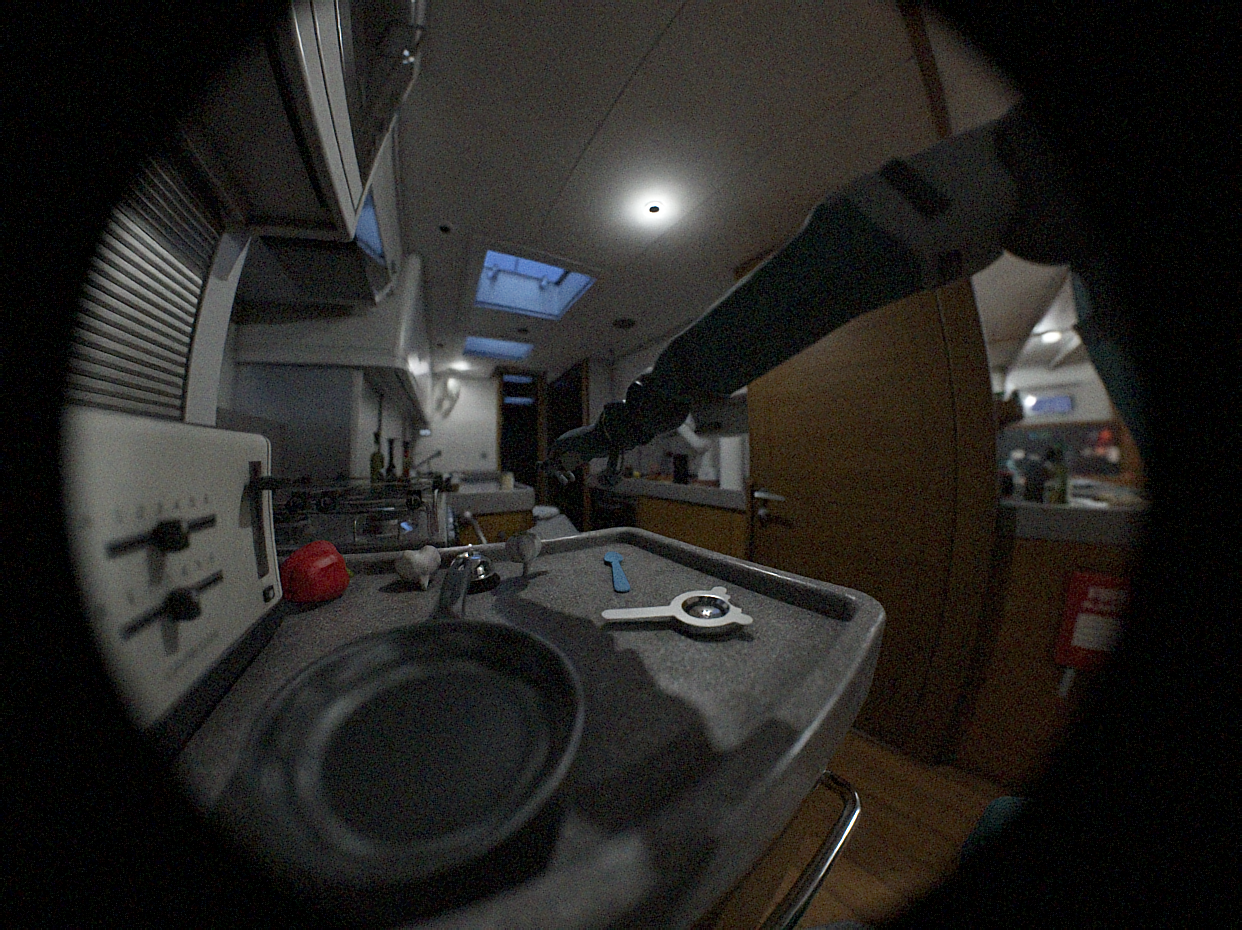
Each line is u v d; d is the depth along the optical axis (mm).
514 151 677
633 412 313
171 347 185
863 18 233
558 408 3363
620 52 408
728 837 72
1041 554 402
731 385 255
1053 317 934
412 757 116
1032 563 419
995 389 2081
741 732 147
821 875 98
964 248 91
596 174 791
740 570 385
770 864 158
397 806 85
